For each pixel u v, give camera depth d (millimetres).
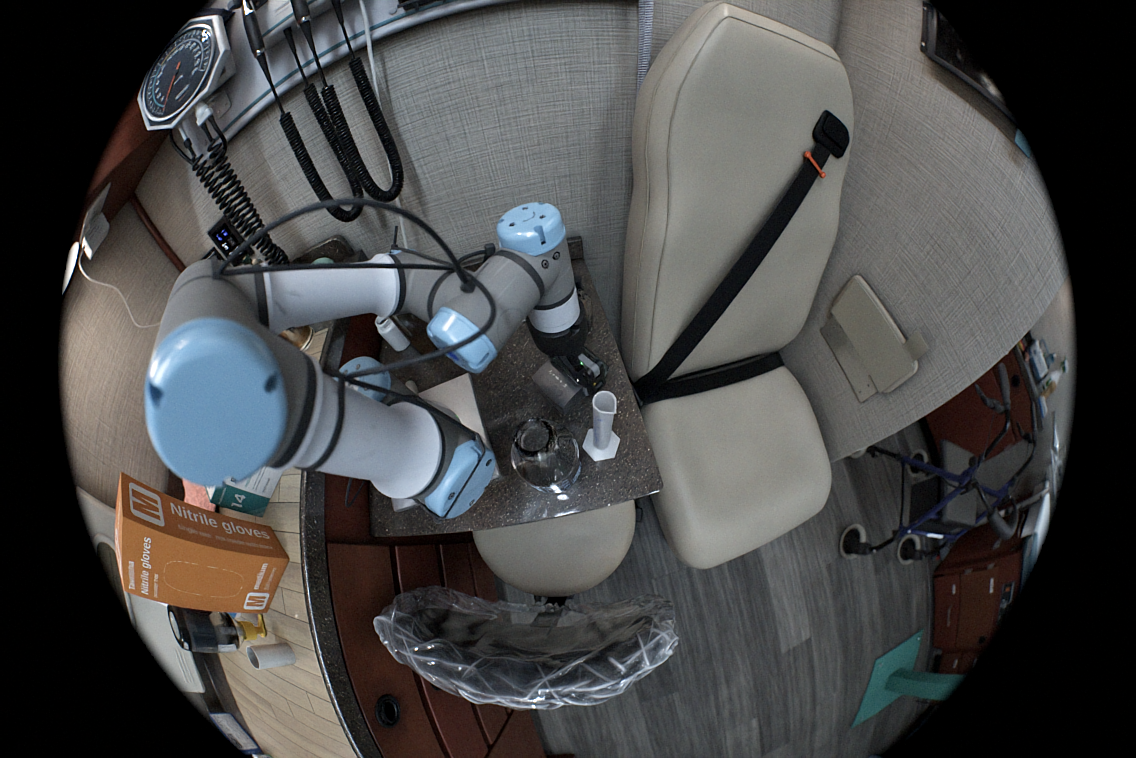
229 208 235
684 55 235
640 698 628
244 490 218
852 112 252
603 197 571
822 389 682
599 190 555
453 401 502
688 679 647
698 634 750
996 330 136
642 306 547
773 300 604
